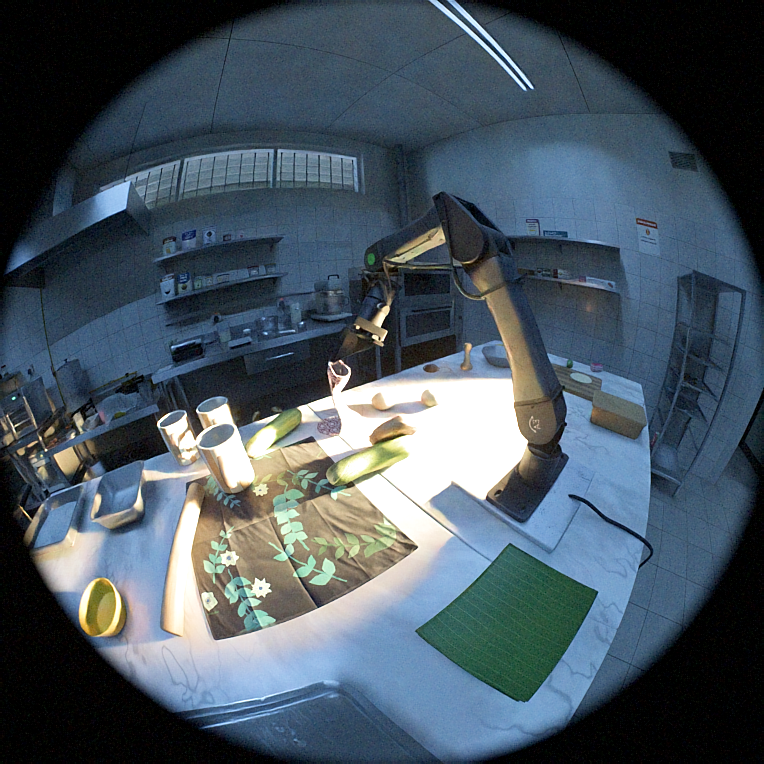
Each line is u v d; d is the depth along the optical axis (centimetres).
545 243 155.3
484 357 93.0
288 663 10.5
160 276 129.4
